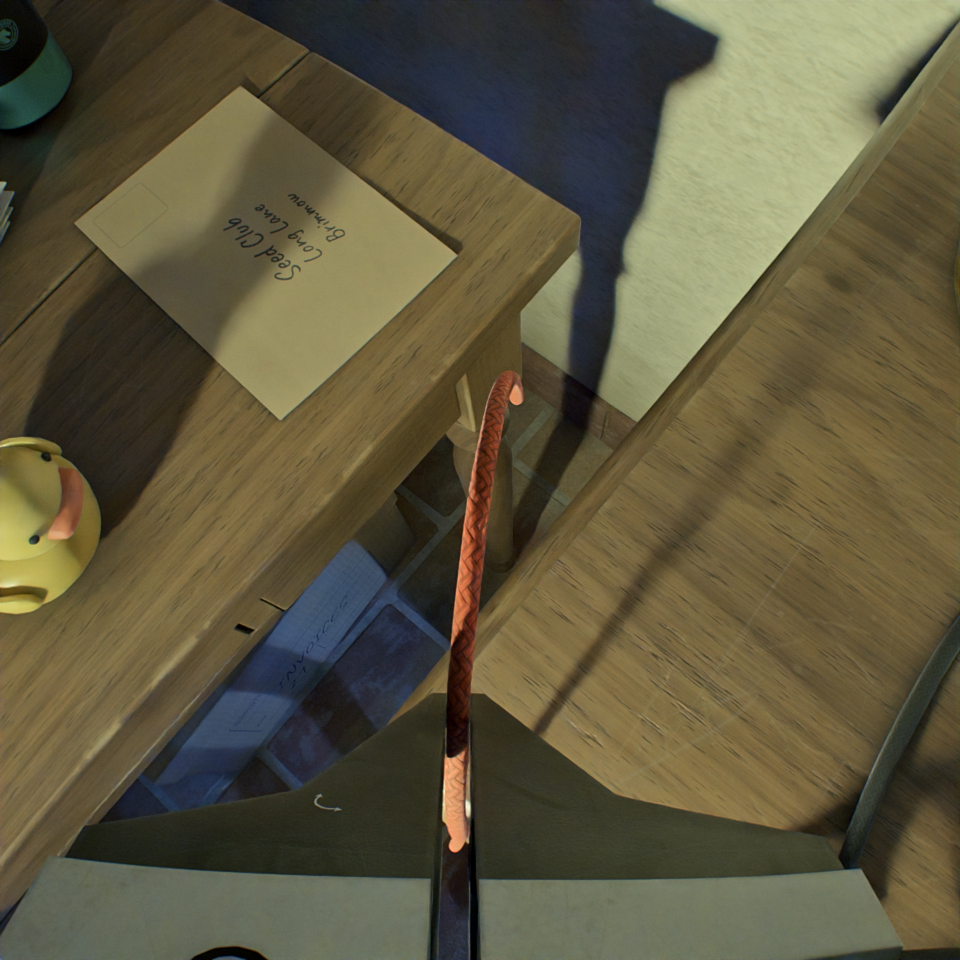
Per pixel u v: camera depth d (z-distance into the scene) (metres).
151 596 0.337
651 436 0.270
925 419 0.262
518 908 0.070
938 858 0.221
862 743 0.233
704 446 0.265
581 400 1.063
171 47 0.434
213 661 0.436
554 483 1.123
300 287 0.377
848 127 0.460
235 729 0.918
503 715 0.124
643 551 0.256
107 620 0.335
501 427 0.138
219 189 0.398
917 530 0.251
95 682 0.327
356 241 0.382
